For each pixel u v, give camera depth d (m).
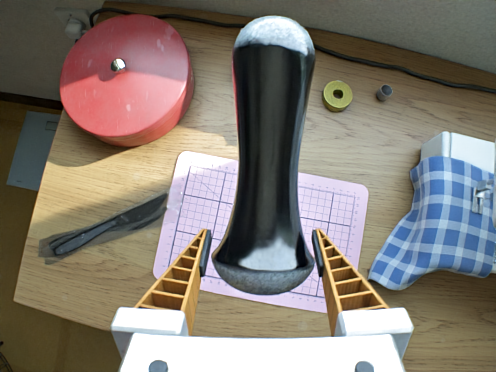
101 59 0.451
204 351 0.104
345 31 0.527
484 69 0.525
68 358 1.073
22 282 0.444
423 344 0.434
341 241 0.461
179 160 0.481
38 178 1.177
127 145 0.477
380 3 0.445
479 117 0.503
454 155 0.413
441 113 0.503
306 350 0.104
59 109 1.248
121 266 0.453
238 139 0.193
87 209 0.468
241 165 0.190
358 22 0.497
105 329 0.435
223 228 0.463
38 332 1.088
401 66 0.518
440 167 0.407
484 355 0.429
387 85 0.487
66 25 0.627
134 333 0.109
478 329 0.437
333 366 0.098
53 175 0.477
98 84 0.443
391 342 0.104
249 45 0.178
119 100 0.439
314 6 0.484
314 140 0.491
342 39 0.526
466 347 0.432
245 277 0.171
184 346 0.105
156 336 0.108
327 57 0.519
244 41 0.181
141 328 0.119
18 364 1.062
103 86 0.442
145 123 0.434
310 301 0.444
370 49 0.523
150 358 0.100
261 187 0.182
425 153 0.463
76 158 0.483
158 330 0.118
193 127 0.493
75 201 0.470
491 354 0.429
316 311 0.442
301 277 0.178
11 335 1.082
